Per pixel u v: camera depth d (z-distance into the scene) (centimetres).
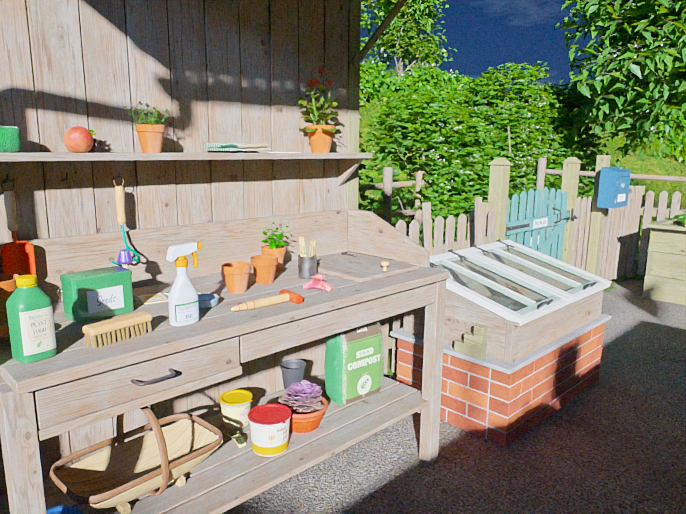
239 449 193.4
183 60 193.0
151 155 172.1
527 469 233.5
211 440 180.2
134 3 178.0
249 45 210.6
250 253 221.5
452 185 616.8
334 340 224.0
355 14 245.3
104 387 129.7
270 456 189.2
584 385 308.5
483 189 647.9
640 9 603.2
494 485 222.2
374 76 2001.1
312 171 242.5
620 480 226.3
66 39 165.6
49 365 121.9
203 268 207.3
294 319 164.7
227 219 215.0
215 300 166.6
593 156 828.4
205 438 182.3
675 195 544.1
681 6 583.4
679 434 263.5
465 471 231.6
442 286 222.5
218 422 212.2
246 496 168.4
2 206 160.8
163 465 157.6
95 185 178.4
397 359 290.9
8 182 160.9
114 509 161.0
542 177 702.4
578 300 281.1
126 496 152.9
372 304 194.2
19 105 160.0
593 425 271.4
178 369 143.0
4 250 158.4
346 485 221.3
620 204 470.6
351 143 255.6
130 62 179.9
